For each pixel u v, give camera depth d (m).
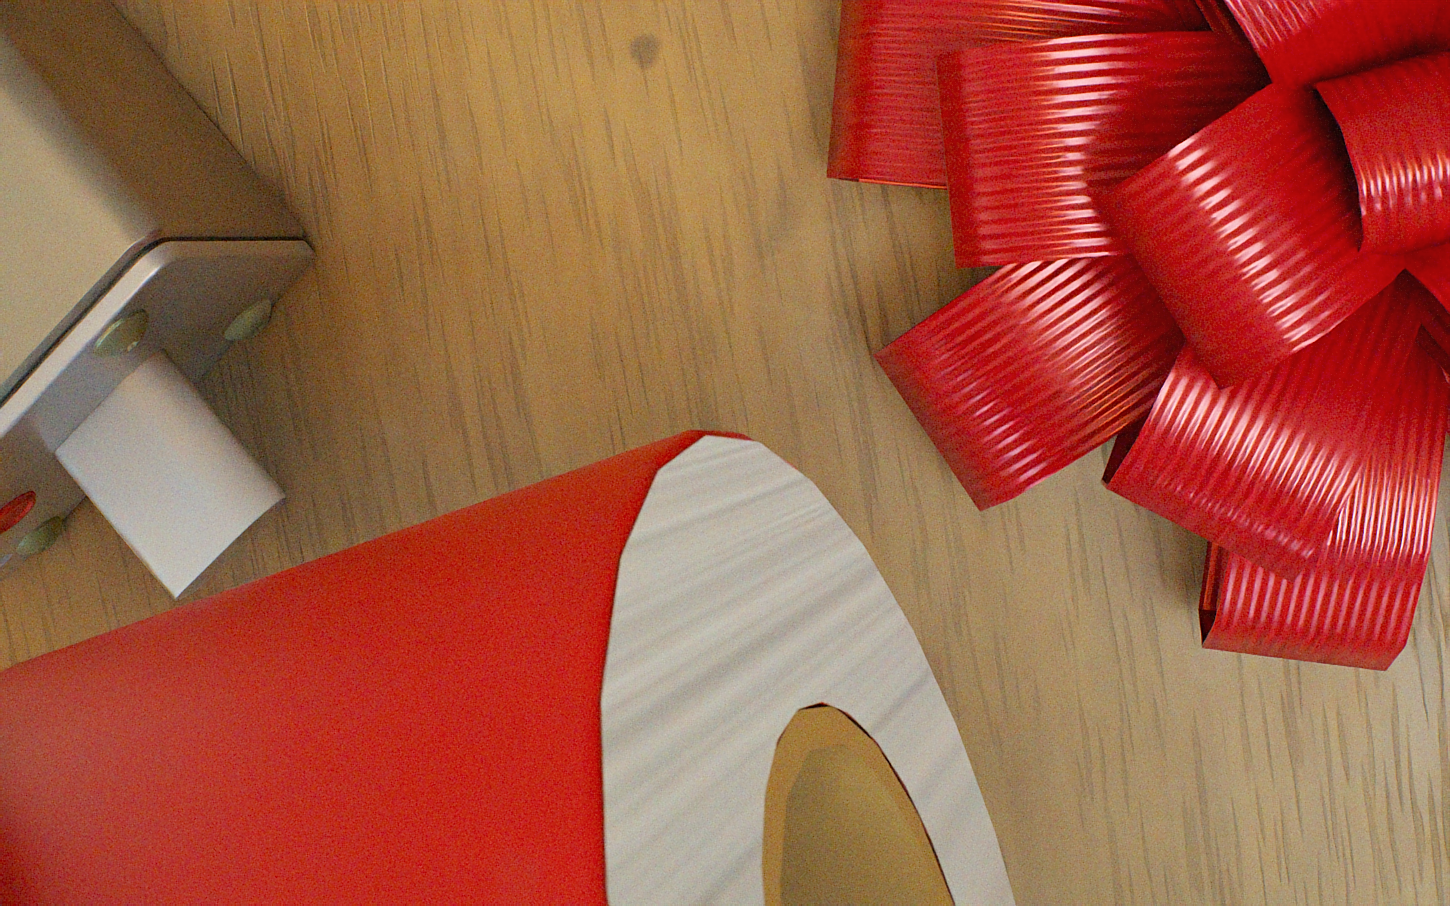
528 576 0.071
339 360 0.148
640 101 0.142
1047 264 0.125
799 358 0.143
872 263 0.141
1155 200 0.106
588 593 0.068
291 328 0.149
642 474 0.075
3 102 0.119
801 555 0.091
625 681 0.066
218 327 0.142
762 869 0.073
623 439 0.146
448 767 0.065
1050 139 0.114
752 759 0.076
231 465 0.134
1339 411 0.114
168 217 0.122
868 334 0.142
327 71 0.145
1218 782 0.142
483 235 0.145
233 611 0.082
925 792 0.098
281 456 0.150
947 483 0.142
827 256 0.141
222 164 0.140
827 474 0.144
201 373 0.149
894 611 0.104
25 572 0.155
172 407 0.134
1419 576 0.124
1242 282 0.105
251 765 0.069
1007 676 0.144
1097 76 0.114
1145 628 0.141
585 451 0.146
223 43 0.146
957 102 0.117
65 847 0.072
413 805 0.064
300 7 0.145
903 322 0.141
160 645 0.082
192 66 0.147
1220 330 0.107
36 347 0.121
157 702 0.076
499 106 0.144
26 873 0.072
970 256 0.118
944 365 0.128
